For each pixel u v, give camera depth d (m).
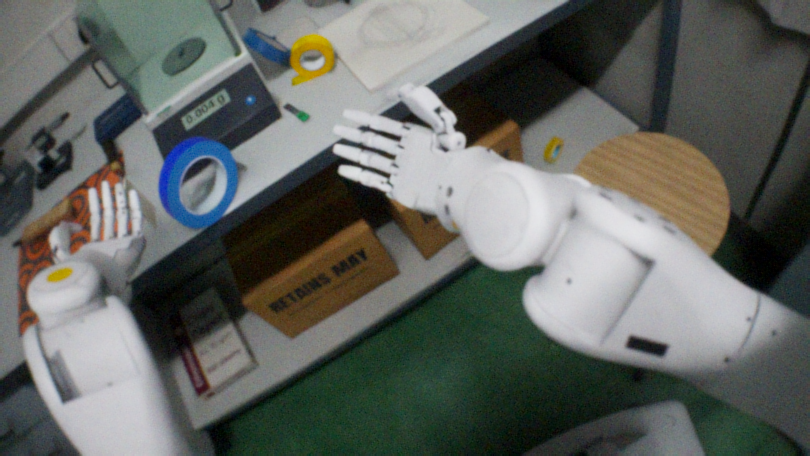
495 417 1.181
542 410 1.165
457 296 1.442
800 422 0.221
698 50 1.102
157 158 0.752
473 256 1.303
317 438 1.223
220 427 1.259
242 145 0.717
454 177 0.391
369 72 0.735
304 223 1.162
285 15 0.937
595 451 0.676
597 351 0.288
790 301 0.687
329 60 0.760
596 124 1.475
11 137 0.848
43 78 0.804
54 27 0.768
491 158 0.408
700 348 0.261
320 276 1.128
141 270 0.604
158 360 1.182
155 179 0.719
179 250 0.621
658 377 1.138
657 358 0.274
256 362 1.189
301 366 1.178
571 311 0.299
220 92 0.713
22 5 0.724
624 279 0.287
